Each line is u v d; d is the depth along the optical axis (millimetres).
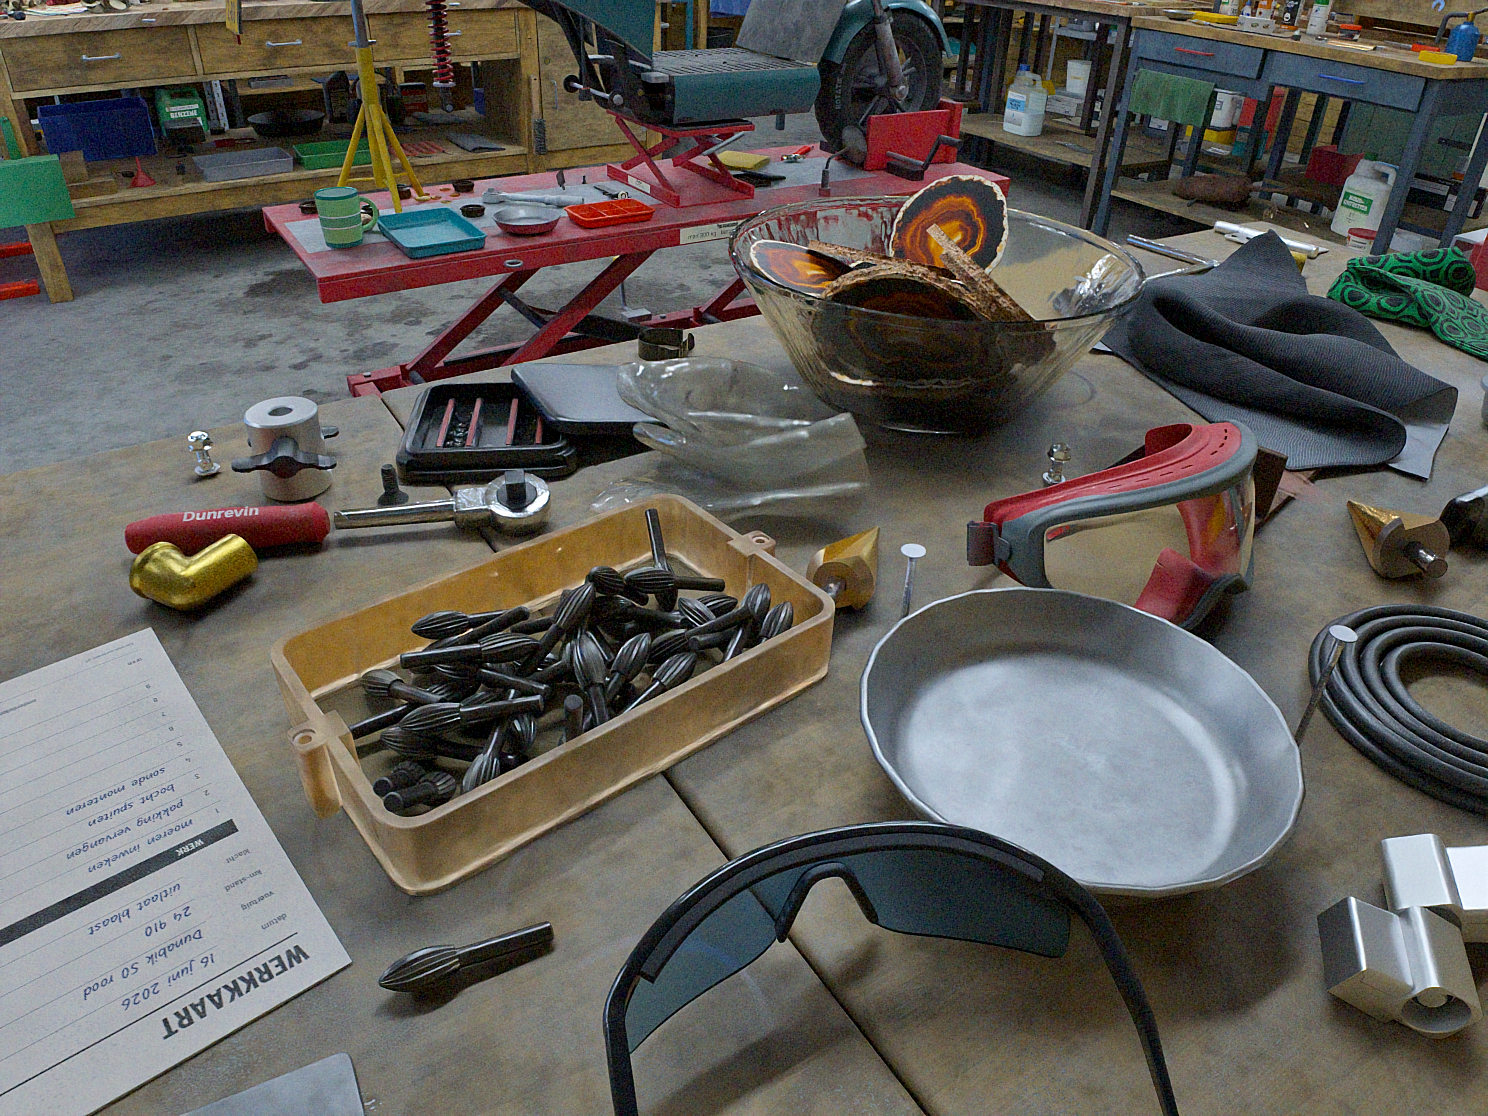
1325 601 468
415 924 307
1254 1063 276
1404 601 470
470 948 292
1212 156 4378
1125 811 341
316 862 325
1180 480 410
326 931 302
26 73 2837
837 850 279
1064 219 4358
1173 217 4372
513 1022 282
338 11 3190
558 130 3821
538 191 2507
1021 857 281
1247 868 291
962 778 352
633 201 2375
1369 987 281
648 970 252
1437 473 583
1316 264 934
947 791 347
